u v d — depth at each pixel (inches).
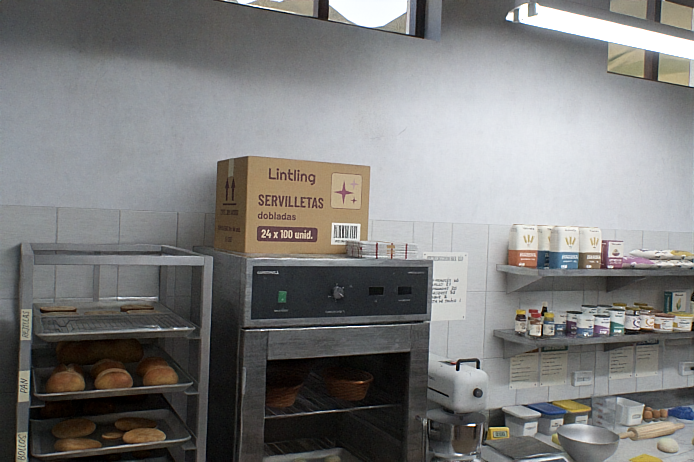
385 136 109.62
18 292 86.16
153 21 92.82
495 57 119.10
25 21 85.79
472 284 118.06
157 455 84.56
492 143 119.32
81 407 84.09
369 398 86.96
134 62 91.85
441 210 114.89
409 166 111.81
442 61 114.14
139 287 92.83
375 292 79.80
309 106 103.52
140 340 93.09
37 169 86.87
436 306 114.67
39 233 87.06
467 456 93.21
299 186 83.75
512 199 121.67
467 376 92.36
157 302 90.71
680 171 141.43
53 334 65.18
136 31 91.86
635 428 116.95
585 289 130.06
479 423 98.47
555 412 117.07
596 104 130.22
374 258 80.31
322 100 104.46
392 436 88.45
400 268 81.26
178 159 94.86
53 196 87.80
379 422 91.67
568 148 127.33
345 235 87.22
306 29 102.95
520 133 122.08
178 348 95.44
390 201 110.37
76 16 88.44
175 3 94.08
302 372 93.30
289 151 102.26
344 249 87.24
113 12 90.47
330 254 85.48
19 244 86.05
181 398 95.83
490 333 120.10
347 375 91.20
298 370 92.70
